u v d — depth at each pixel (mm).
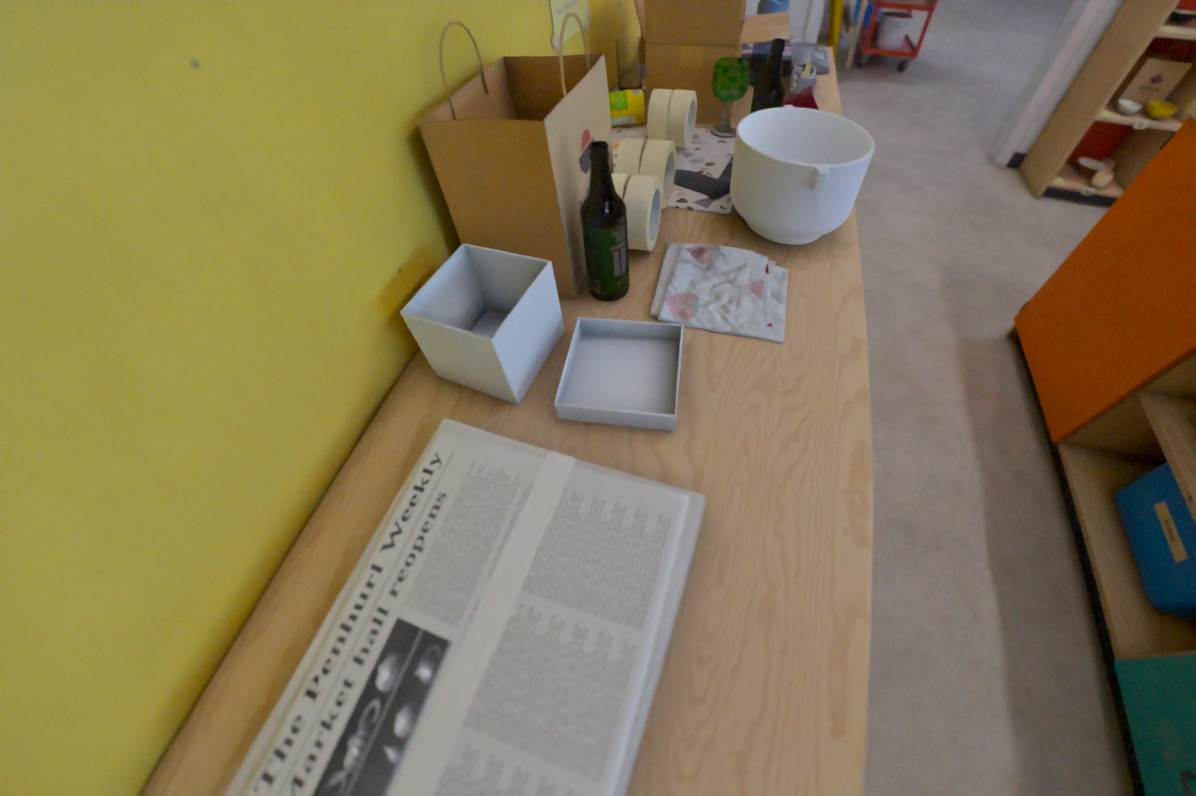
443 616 368
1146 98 1799
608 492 427
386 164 489
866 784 894
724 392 530
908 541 1216
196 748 342
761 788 304
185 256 309
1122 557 1022
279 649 392
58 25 210
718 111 942
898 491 1310
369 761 303
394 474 502
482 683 334
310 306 435
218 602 382
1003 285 1798
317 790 292
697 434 500
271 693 368
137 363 291
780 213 617
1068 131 1964
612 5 1018
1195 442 896
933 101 3003
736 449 485
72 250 242
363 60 419
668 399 528
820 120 654
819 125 661
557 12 769
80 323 253
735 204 679
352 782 295
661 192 683
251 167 342
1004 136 2317
